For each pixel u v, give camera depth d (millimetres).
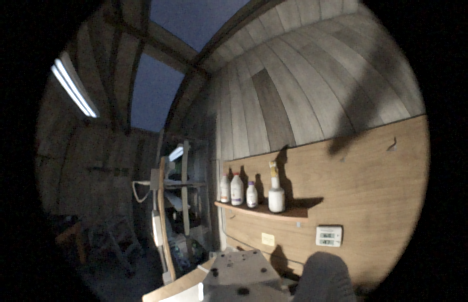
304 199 305
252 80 636
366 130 165
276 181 350
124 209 1032
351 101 208
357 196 165
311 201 283
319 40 263
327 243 178
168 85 1187
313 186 291
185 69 1077
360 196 157
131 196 1209
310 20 248
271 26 414
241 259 75
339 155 237
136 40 461
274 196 325
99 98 647
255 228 425
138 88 965
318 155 297
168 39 604
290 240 291
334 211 211
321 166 283
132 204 1178
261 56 598
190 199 1066
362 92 167
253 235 421
